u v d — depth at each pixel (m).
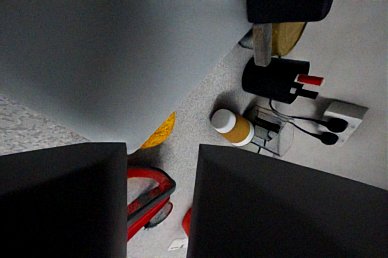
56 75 0.067
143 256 0.361
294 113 0.564
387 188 0.576
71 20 0.064
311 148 0.659
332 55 0.357
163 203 0.223
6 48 0.057
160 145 0.257
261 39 0.137
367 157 0.519
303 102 0.502
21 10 0.056
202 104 0.289
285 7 0.110
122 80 0.085
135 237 0.311
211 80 0.279
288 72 0.285
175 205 0.369
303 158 0.758
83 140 0.174
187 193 0.386
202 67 0.122
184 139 0.294
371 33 0.299
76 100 0.075
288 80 0.284
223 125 0.295
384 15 0.277
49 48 0.063
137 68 0.088
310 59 0.391
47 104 0.071
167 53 0.097
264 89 0.320
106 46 0.075
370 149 0.488
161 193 0.203
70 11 0.063
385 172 0.525
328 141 0.473
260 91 0.330
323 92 0.436
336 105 0.426
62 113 0.075
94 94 0.079
